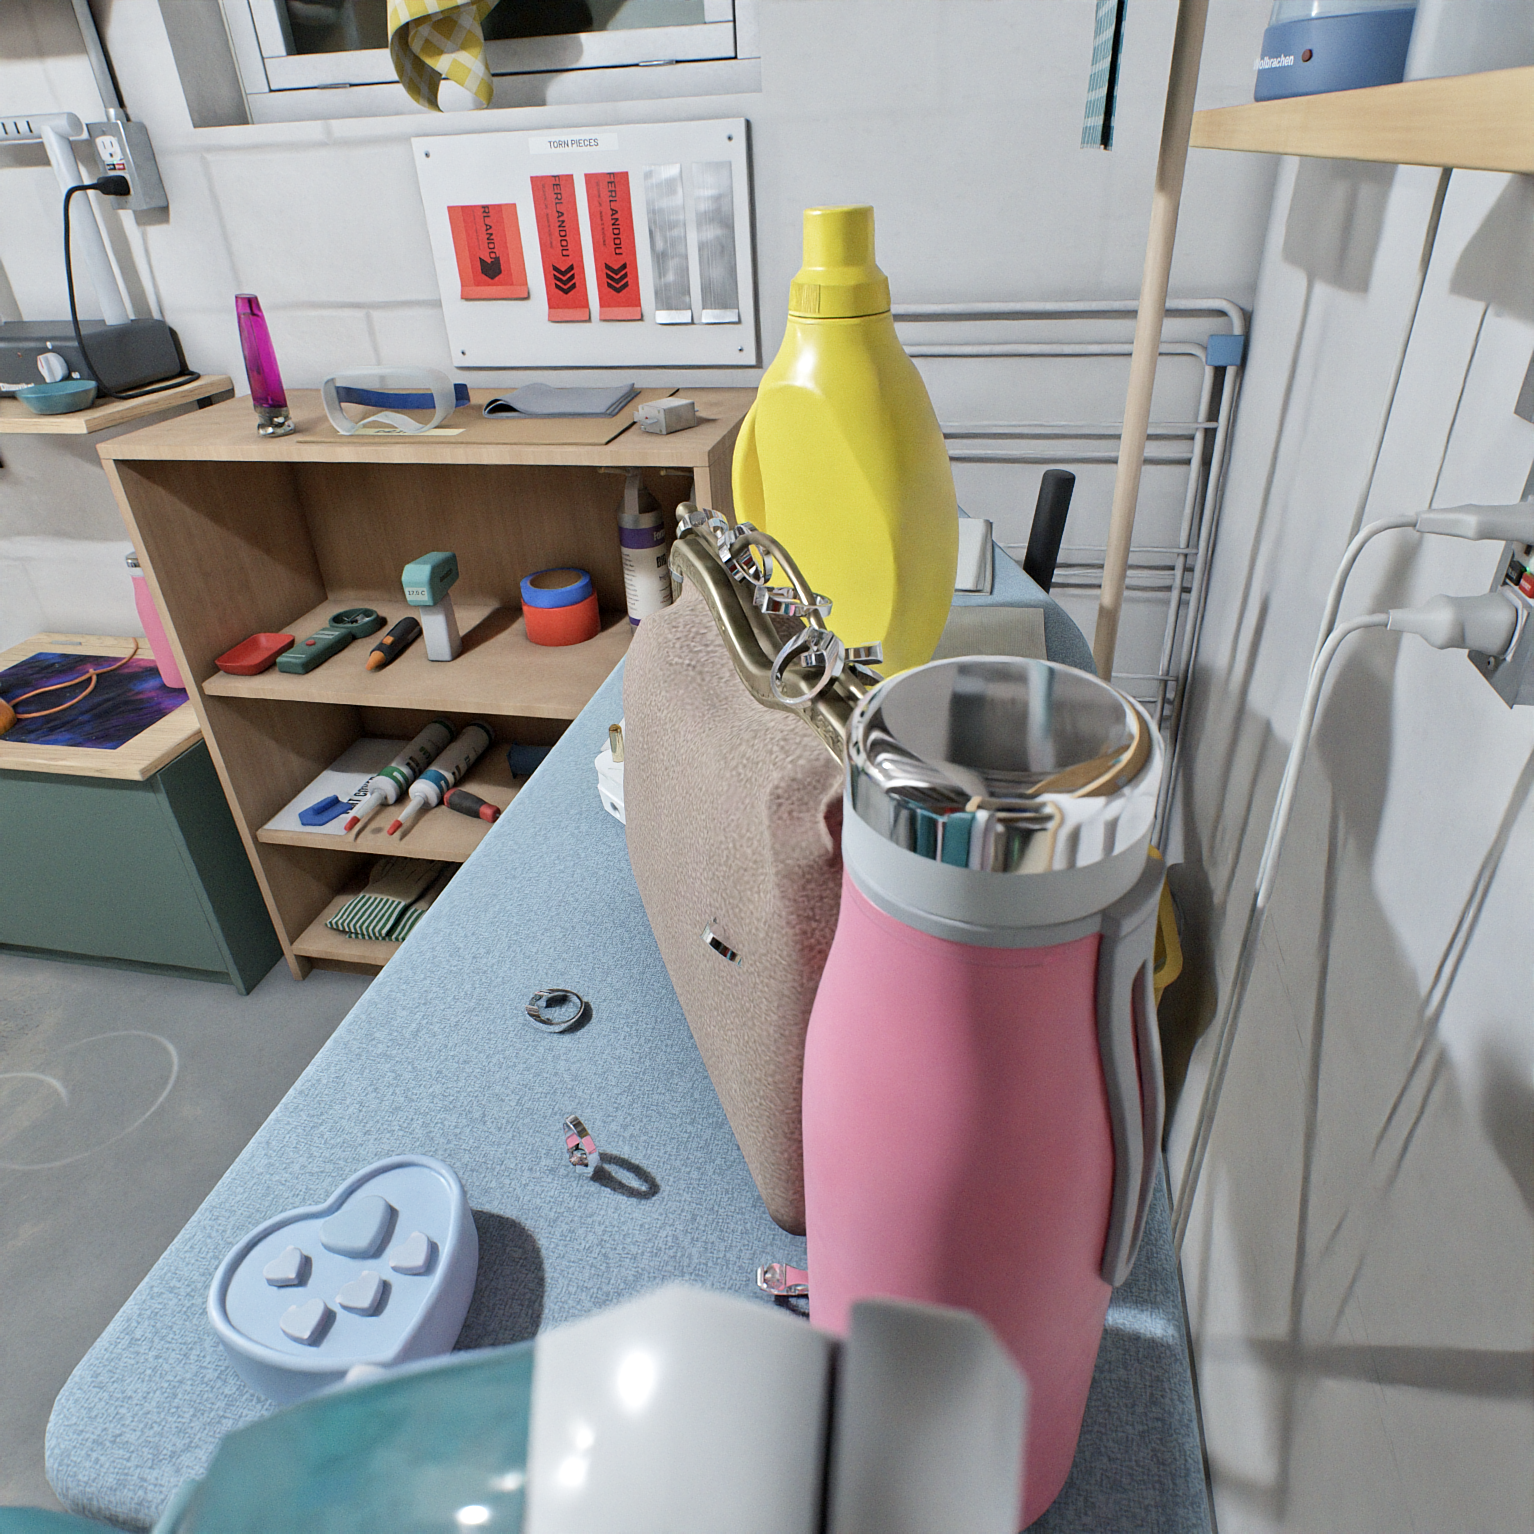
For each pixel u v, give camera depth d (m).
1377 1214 0.692
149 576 1.384
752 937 0.288
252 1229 0.346
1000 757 0.160
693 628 0.372
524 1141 0.372
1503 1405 0.523
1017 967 0.168
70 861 1.647
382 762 1.779
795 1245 0.332
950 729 0.168
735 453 0.657
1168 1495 0.267
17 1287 1.291
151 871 1.617
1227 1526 0.980
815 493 0.588
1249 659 1.140
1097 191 1.225
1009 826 0.154
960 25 1.172
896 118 1.231
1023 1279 0.196
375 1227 0.315
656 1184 0.354
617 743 0.539
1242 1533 0.932
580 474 1.533
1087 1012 0.176
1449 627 0.472
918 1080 0.182
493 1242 0.338
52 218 1.521
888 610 0.598
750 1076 0.307
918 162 1.249
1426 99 0.248
